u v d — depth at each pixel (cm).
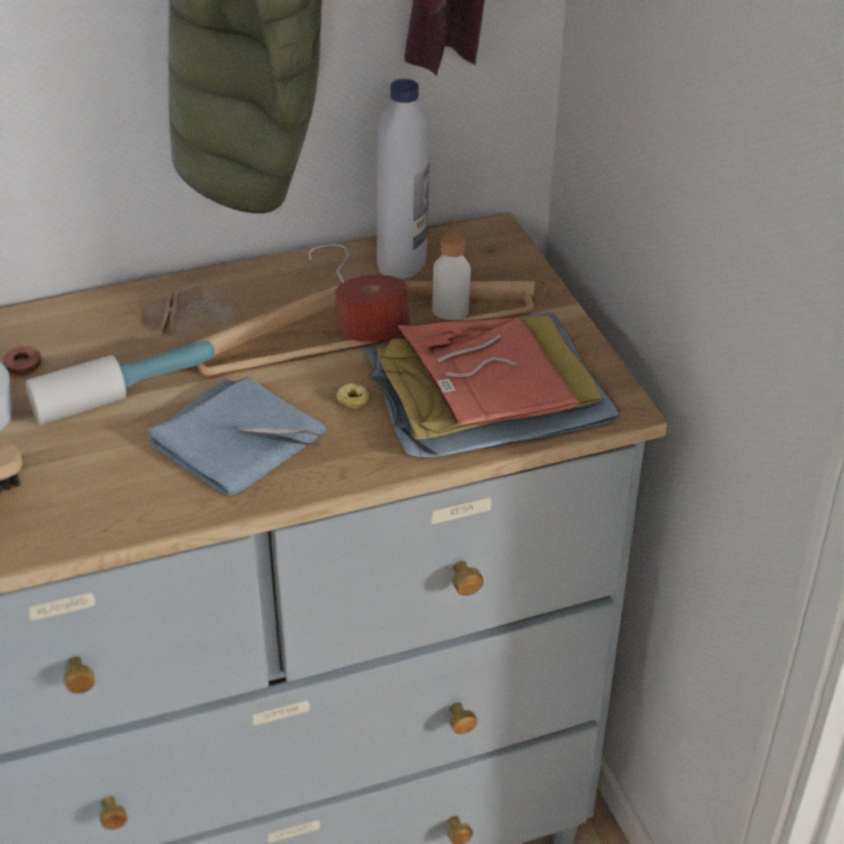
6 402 158.8
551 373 167.0
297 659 168.5
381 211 181.3
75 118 167.3
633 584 206.5
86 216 175.7
